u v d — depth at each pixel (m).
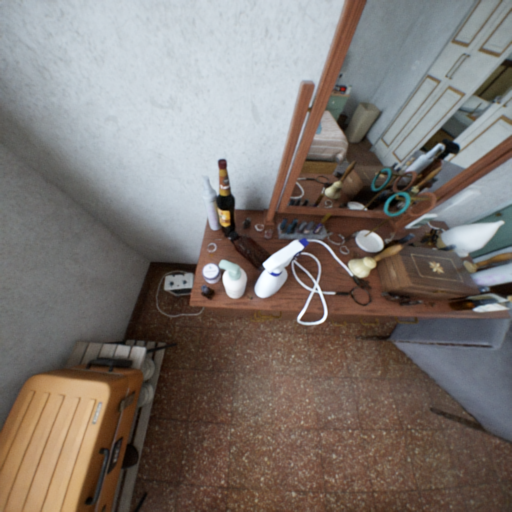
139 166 0.517
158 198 0.648
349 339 1.128
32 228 0.544
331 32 0.256
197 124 0.399
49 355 0.610
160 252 1.144
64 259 0.659
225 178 0.384
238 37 0.268
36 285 0.564
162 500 0.741
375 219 0.642
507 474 0.756
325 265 0.534
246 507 0.736
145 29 0.262
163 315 1.197
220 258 0.543
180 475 0.790
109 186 0.600
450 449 0.829
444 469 0.788
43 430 0.407
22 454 0.377
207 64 0.301
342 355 1.078
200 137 0.427
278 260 0.248
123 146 0.457
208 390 0.977
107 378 0.503
